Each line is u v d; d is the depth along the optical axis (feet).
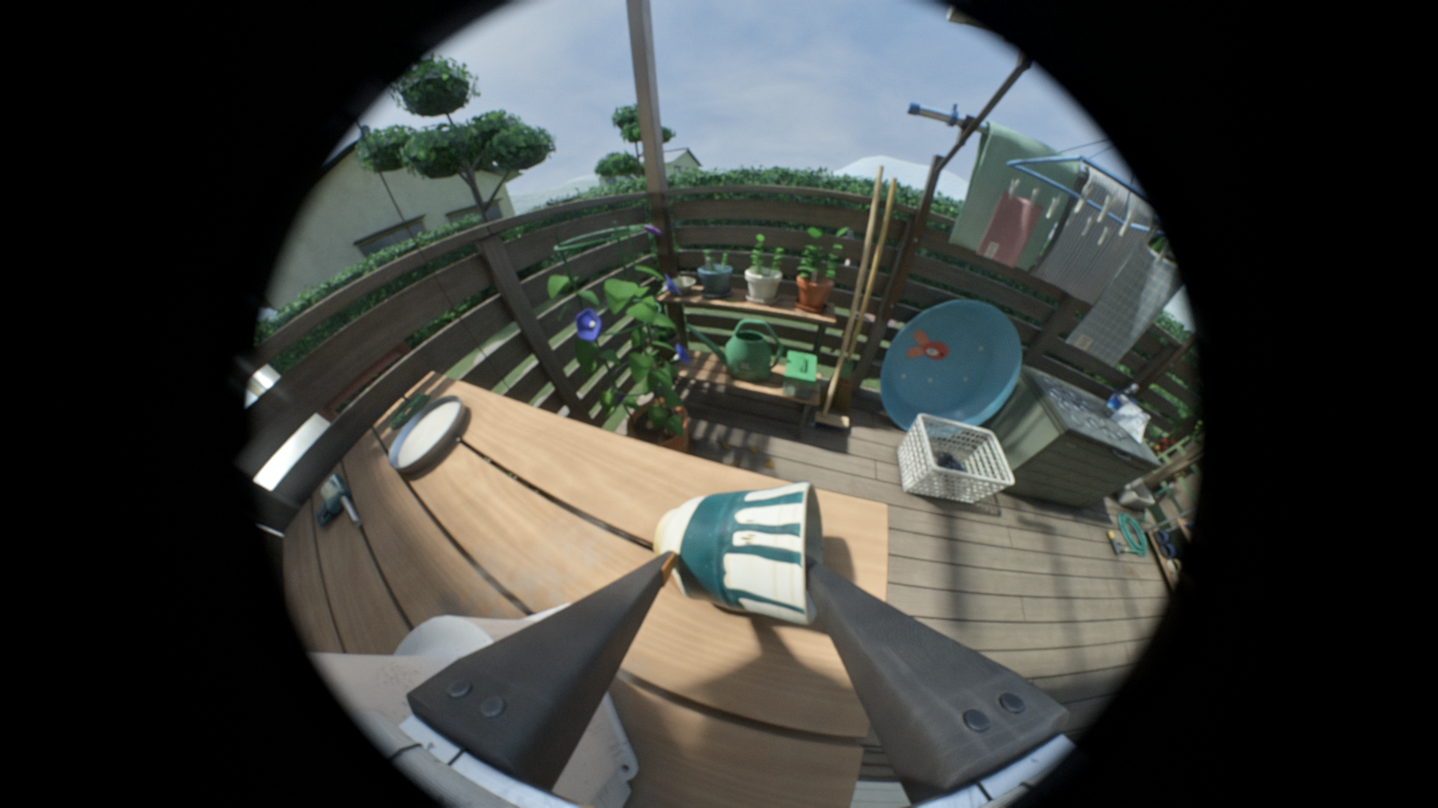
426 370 1.304
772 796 0.220
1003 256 1.580
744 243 3.544
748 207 3.078
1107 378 2.173
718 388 4.969
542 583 0.513
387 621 0.332
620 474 0.745
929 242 2.548
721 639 0.454
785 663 0.413
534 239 1.864
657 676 0.396
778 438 4.125
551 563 0.551
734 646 0.443
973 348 3.237
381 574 0.427
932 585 2.410
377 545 0.476
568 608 0.186
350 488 0.613
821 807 0.193
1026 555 2.352
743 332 3.439
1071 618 1.531
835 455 3.867
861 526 0.617
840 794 0.206
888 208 2.281
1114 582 1.528
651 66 1.600
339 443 0.739
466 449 0.803
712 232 3.531
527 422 0.900
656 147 2.472
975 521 2.909
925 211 2.107
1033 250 1.460
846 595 0.227
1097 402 2.156
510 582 0.501
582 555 0.574
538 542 0.586
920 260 2.786
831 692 0.360
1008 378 2.933
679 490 0.710
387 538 0.504
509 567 0.528
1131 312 0.717
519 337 2.114
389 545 0.489
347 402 5.495
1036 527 2.593
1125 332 0.817
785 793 0.222
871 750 1.295
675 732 0.315
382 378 0.985
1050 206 1.080
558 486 0.711
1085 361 2.298
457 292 1.374
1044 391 2.296
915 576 2.528
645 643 0.443
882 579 0.517
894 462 3.721
